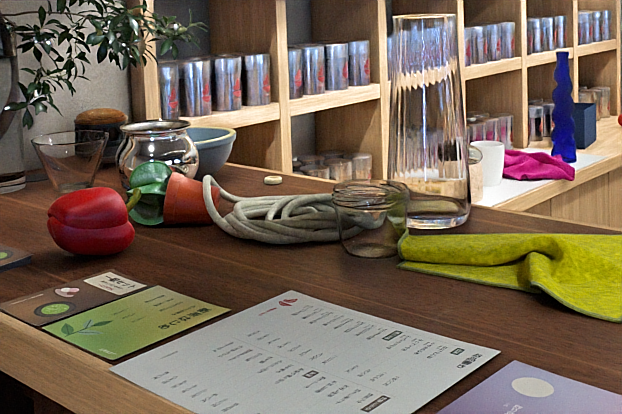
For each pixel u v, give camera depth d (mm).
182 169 1084
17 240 997
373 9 2004
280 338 685
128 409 621
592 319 697
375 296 769
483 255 825
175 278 841
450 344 659
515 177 2138
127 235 916
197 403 584
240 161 1863
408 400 572
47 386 702
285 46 1769
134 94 1533
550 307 726
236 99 1679
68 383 678
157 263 890
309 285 805
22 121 1180
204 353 662
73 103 1451
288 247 924
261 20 1779
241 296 784
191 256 908
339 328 700
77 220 889
